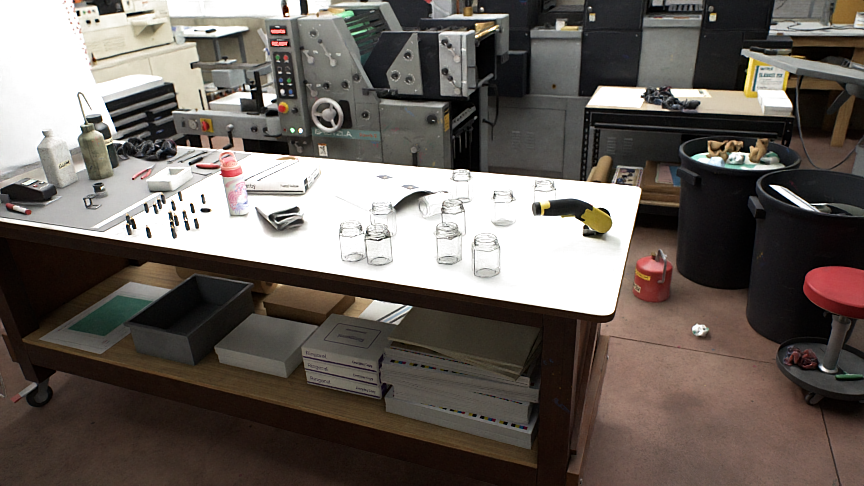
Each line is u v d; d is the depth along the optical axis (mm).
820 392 2407
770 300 2814
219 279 2605
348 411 2048
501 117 4626
